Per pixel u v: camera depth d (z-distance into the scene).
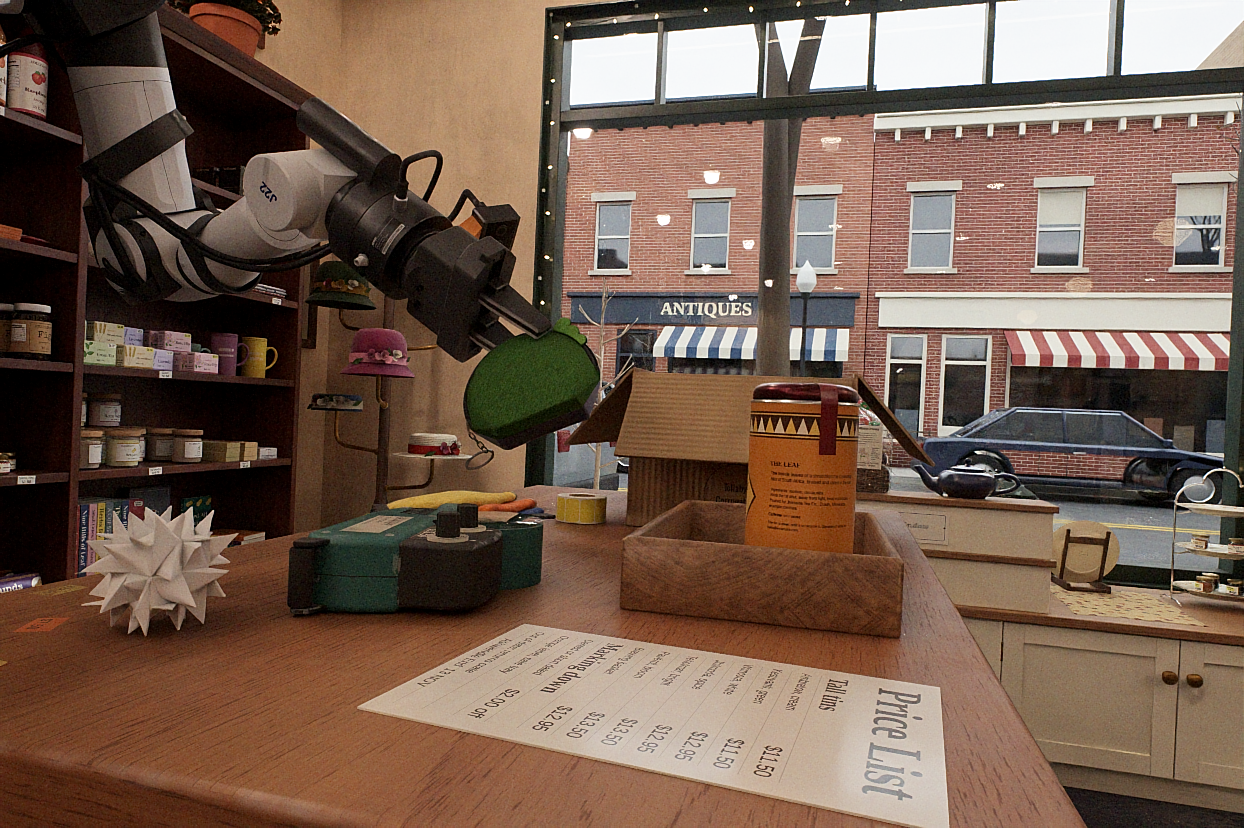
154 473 2.124
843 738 0.301
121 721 0.289
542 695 0.332
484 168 3.089
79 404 1.903
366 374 2.758
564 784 0.256
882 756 0.287
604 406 0.872
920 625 0.481
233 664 0.356
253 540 2.559
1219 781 1.941
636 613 0.479
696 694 0.342
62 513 1.895
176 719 0.293
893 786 0.263
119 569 0.391
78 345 1.894
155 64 0.805
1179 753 1.964
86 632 0.393
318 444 3.248
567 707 0.320
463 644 0.401
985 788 0.267
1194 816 1.935
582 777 0.261
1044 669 2.055
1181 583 2.319
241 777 0.251
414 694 0.327
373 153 0.674
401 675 0.352
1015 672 2.066
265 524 2.675
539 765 0.269
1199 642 1.954
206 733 0.282
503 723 0.301
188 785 0.247
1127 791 2.030
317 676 0.345
